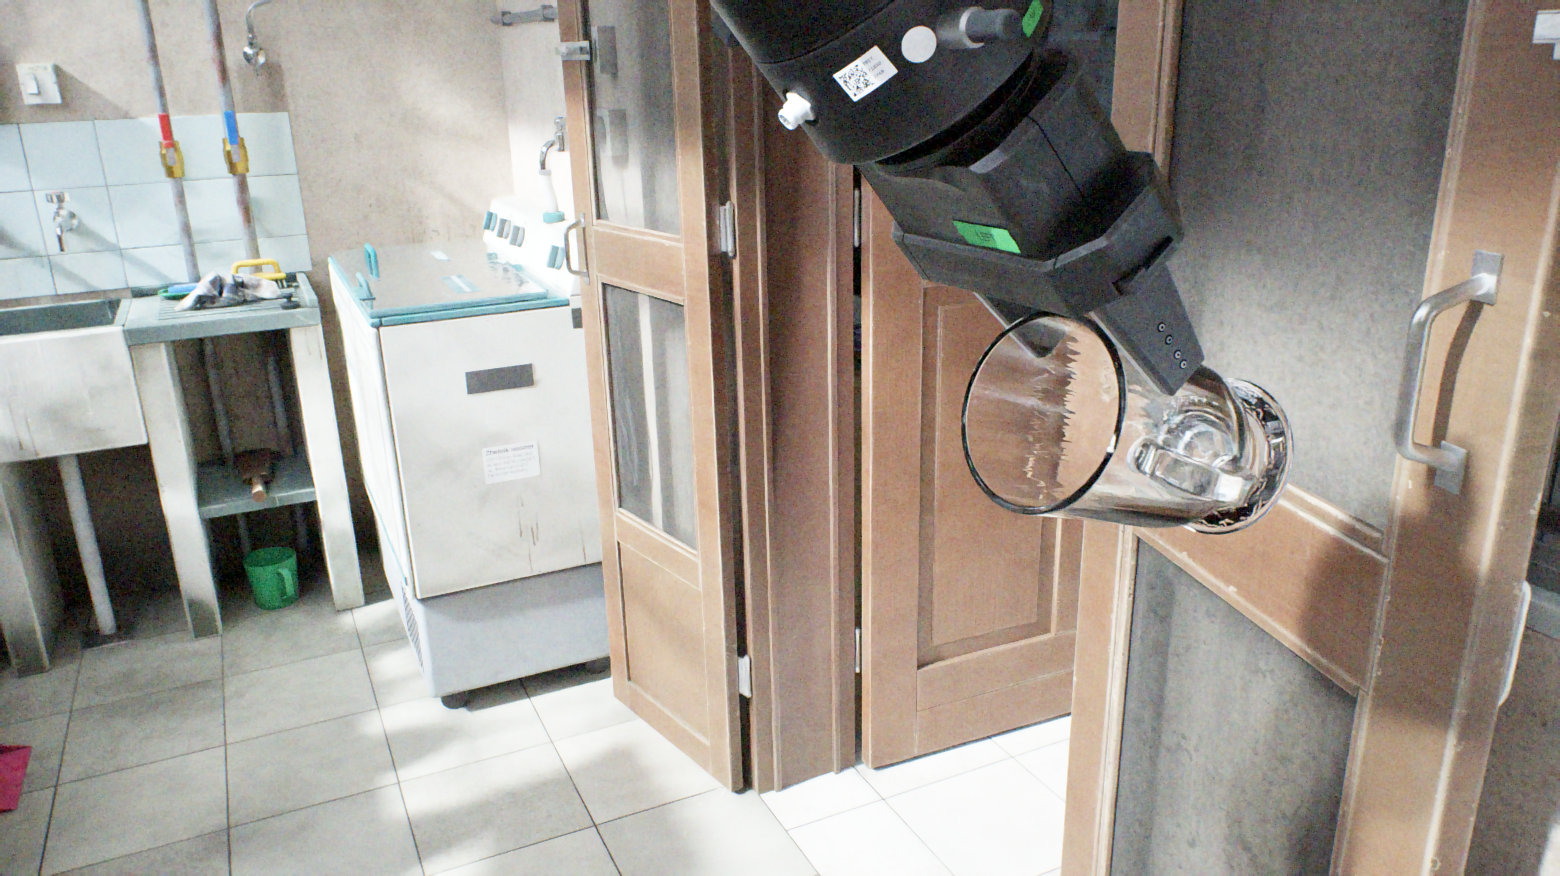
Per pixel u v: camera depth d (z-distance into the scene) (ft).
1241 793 2.906
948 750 7.487
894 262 6.252
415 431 7.226
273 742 7.752
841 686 7.118
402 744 7.694
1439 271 2.069
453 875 6.455
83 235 9.062
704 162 5.819
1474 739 2.160
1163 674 3.221
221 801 7.146
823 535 6.734
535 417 7.539
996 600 7.281
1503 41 1.890
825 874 6.393
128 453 9.659
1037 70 1.213
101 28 8.736
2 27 8.474
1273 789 2.773
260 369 9.918
